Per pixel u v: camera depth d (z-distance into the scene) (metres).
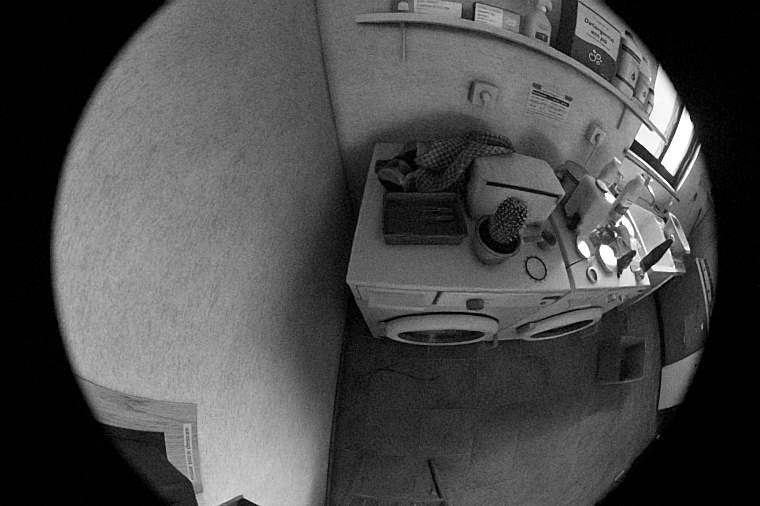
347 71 0.574
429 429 0.925
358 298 0.604
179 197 0.194
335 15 0.377
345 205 1.064
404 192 0.558
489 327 0.652
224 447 0.206
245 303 0.362
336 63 0.545
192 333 0.219
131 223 0.120
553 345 1.093
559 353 1.056
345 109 0.714
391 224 0.564
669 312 0.710
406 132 0.788
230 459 0.204
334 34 0.444
